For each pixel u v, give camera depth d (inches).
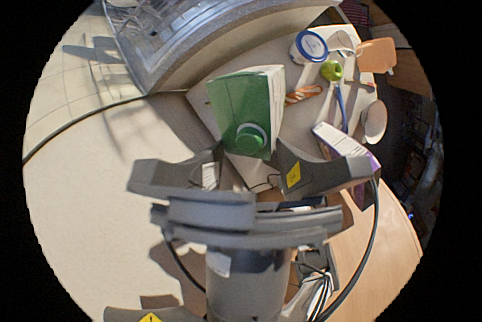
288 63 10.80
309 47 6.43
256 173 20.44
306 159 2.82
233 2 3.62
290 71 11.35
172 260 5.84
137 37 4.92
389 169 39.26
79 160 2.83
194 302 4.54
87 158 3.40
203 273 7.11
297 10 3.90
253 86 3.13
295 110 14.03
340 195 13.27
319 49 6.21
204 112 15.91
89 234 2.13
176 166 2.27
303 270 6.35
